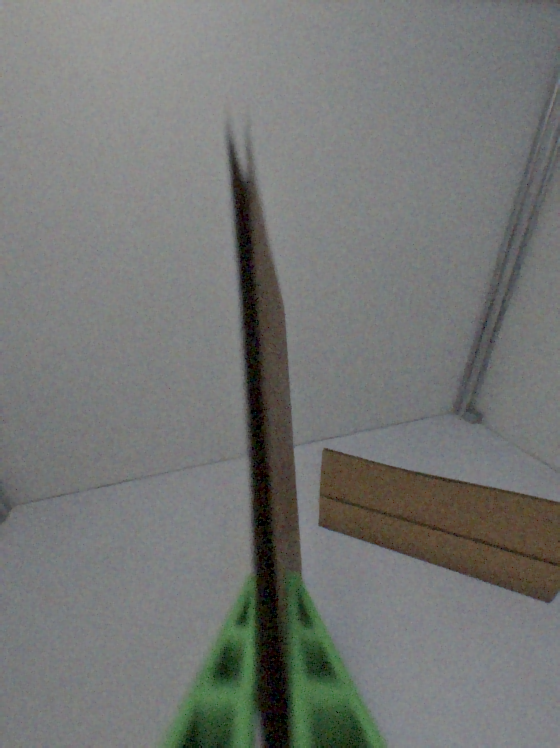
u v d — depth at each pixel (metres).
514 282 0.597
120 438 0.546
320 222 0.473
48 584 0.419
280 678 0.076
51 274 0.409
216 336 0.510
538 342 0.573
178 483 0.580
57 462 0.534
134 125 0.365
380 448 0.652
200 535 0.477
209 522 0.498
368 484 0.404
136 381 0.507
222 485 0.571
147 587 0.410
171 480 0.588
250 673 0.055
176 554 0.450
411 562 0.427
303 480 0.575
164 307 0.466
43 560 0.451
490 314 0.630
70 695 0.317
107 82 0.343
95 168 0.373
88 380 0.485
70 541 0.477
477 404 0.727
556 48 0.456
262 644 0.059
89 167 0.371
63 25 0.317
